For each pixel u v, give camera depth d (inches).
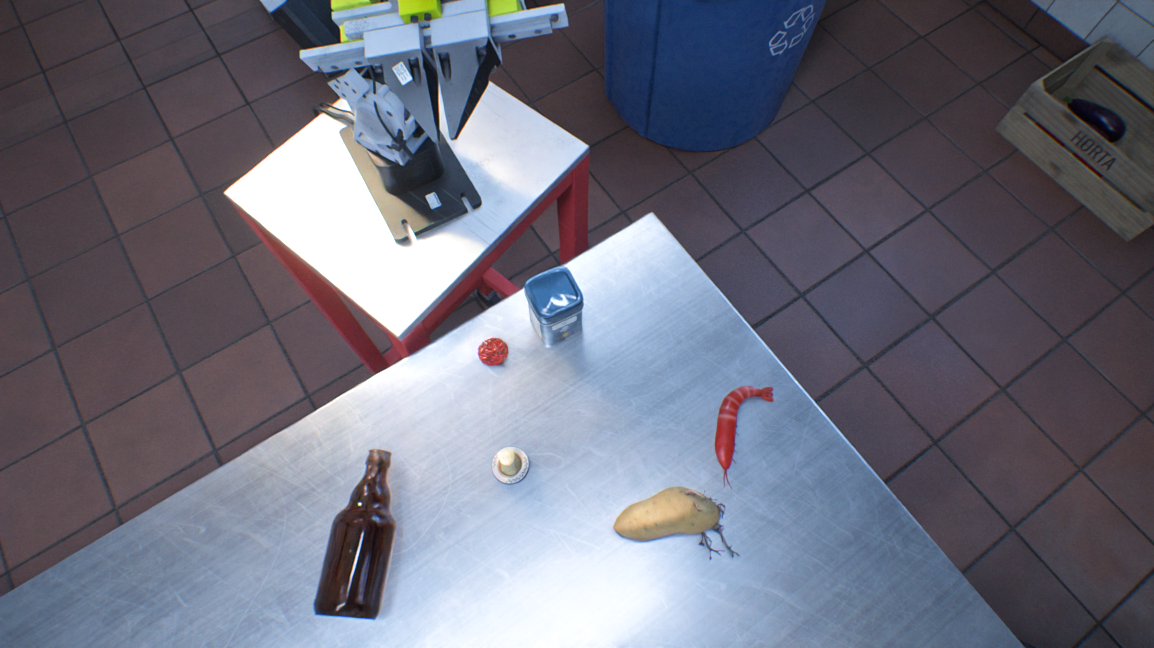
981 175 81.71
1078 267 76.38
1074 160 78.08
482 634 29.04
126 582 29.83
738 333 35.07
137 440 67.38
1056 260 76.74
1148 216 74.63
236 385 69.86
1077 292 75.04
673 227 78.29
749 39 66.03
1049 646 60.07
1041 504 65.39
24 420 68.16
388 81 19.76
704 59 68.53
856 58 89.71
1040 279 75.70
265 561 30.23
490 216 36.22
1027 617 61.06
